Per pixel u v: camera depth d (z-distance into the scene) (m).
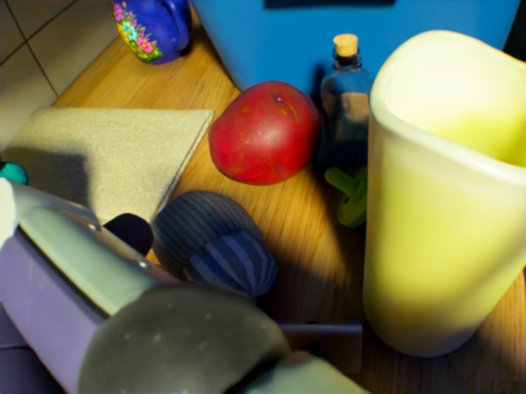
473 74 0.129
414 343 0.176
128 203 0.299
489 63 0.123
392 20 0.257
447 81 0.134
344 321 0.205
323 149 0.309
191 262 0.213
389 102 0.125
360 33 0.276
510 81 0.121
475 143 0.128
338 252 0.245
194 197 0.235
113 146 0.360
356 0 0.251
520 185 0.080
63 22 0.477
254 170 0.259
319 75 0.325
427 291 0.133
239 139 0.252
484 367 0.176
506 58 0.117
